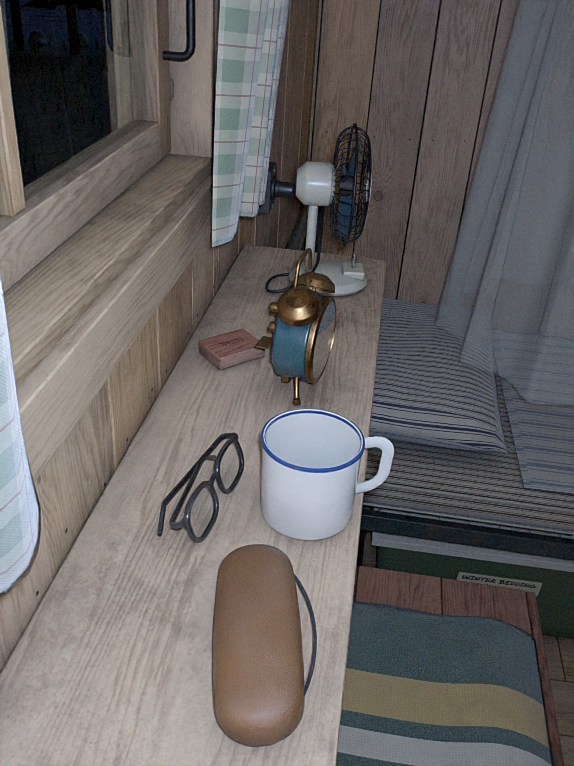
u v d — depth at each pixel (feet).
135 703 1.581
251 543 2.020
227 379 2.742
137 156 2.564
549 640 5.745
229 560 1.813
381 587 4.121
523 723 3.245
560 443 5.162
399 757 3.119
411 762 3.103
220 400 2.618
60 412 1.669
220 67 2.301
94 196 2.231
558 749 3.340
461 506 4.809
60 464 1.835
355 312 3.297
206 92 2.825
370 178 3.169
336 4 5.721
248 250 3.849
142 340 2.370
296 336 2.485
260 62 2.580
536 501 4.743
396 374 5.098
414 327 5.635
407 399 4.933
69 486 1.913
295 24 4.709
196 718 1.560
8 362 1.004
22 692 1.585
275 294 3.406
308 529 2.013
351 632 3.670
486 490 4.775
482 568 5.415
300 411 2.125
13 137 1.740
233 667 1.538
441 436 4.869
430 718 3.284
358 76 5.974
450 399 4.934
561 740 5.011
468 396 4.958
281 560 1.805
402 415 4.904
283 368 2.562
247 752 1.502
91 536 2.003
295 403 2.600
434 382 5.061
